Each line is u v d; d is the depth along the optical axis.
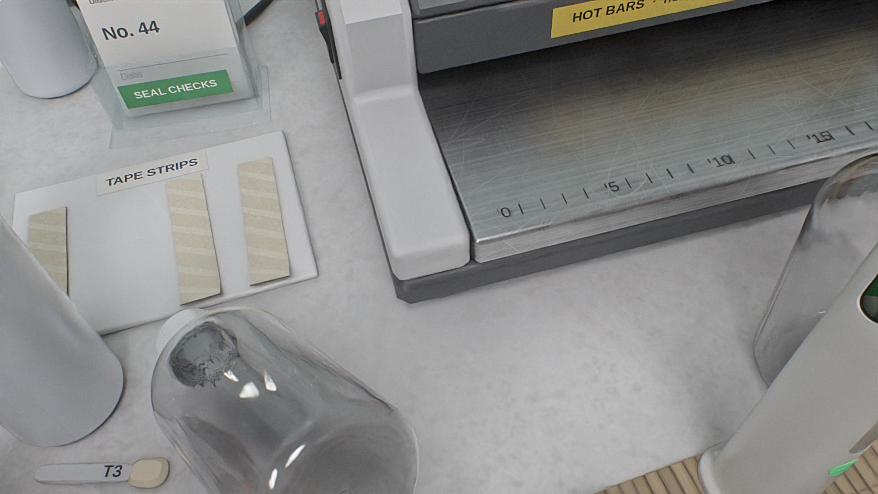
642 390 0.307
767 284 0.337
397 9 0.309
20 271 0.244
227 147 0.407
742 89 0.352
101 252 0.363
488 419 0.302
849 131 0.330
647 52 0.373
